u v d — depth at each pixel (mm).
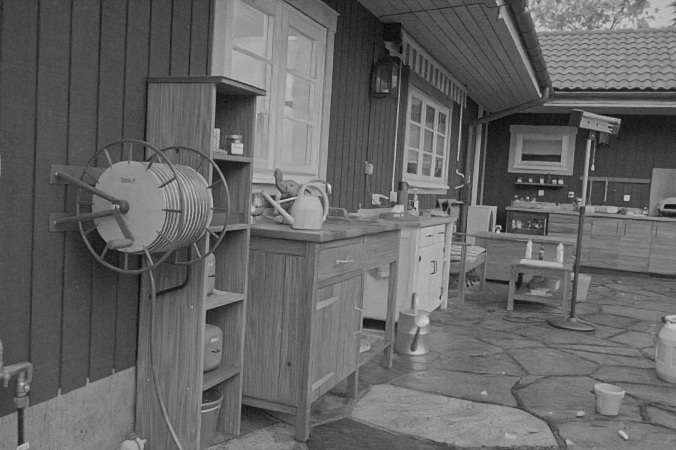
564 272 5722
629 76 8966
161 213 1940
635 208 9440
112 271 2330
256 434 2712
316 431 2784
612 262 9011
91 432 2303
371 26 4734
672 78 8558
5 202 1876
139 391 2485
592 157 9647
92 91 2164
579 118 4996
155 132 2403
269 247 2696
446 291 5782
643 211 9324
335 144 4259
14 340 1947
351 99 4470
